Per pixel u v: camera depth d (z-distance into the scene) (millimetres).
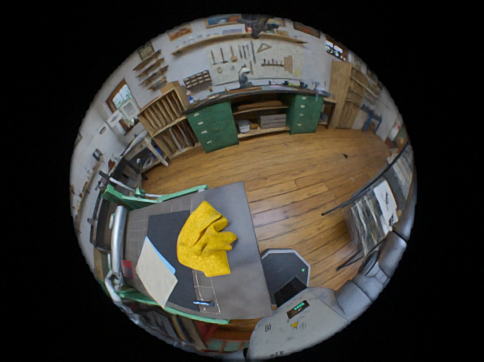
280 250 706
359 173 1108
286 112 1556
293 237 943
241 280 204
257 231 1045
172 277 205
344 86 791
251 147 1707
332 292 107
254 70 1095
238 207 311
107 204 702
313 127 1592
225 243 225
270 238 985
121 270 157
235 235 266
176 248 262
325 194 1096
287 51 671
